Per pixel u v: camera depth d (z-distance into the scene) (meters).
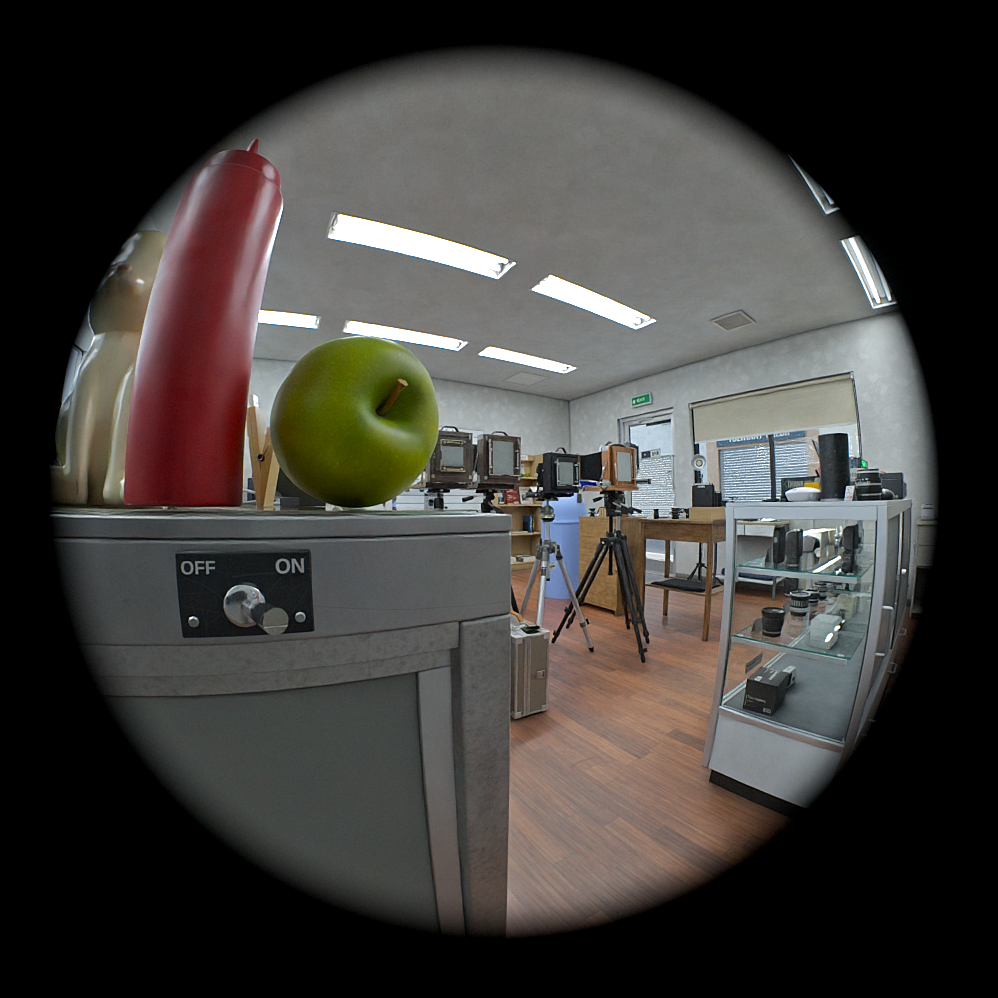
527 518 5.547
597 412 5.689
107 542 0.094
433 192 1.761
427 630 0.155
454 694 0.167
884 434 2.435
